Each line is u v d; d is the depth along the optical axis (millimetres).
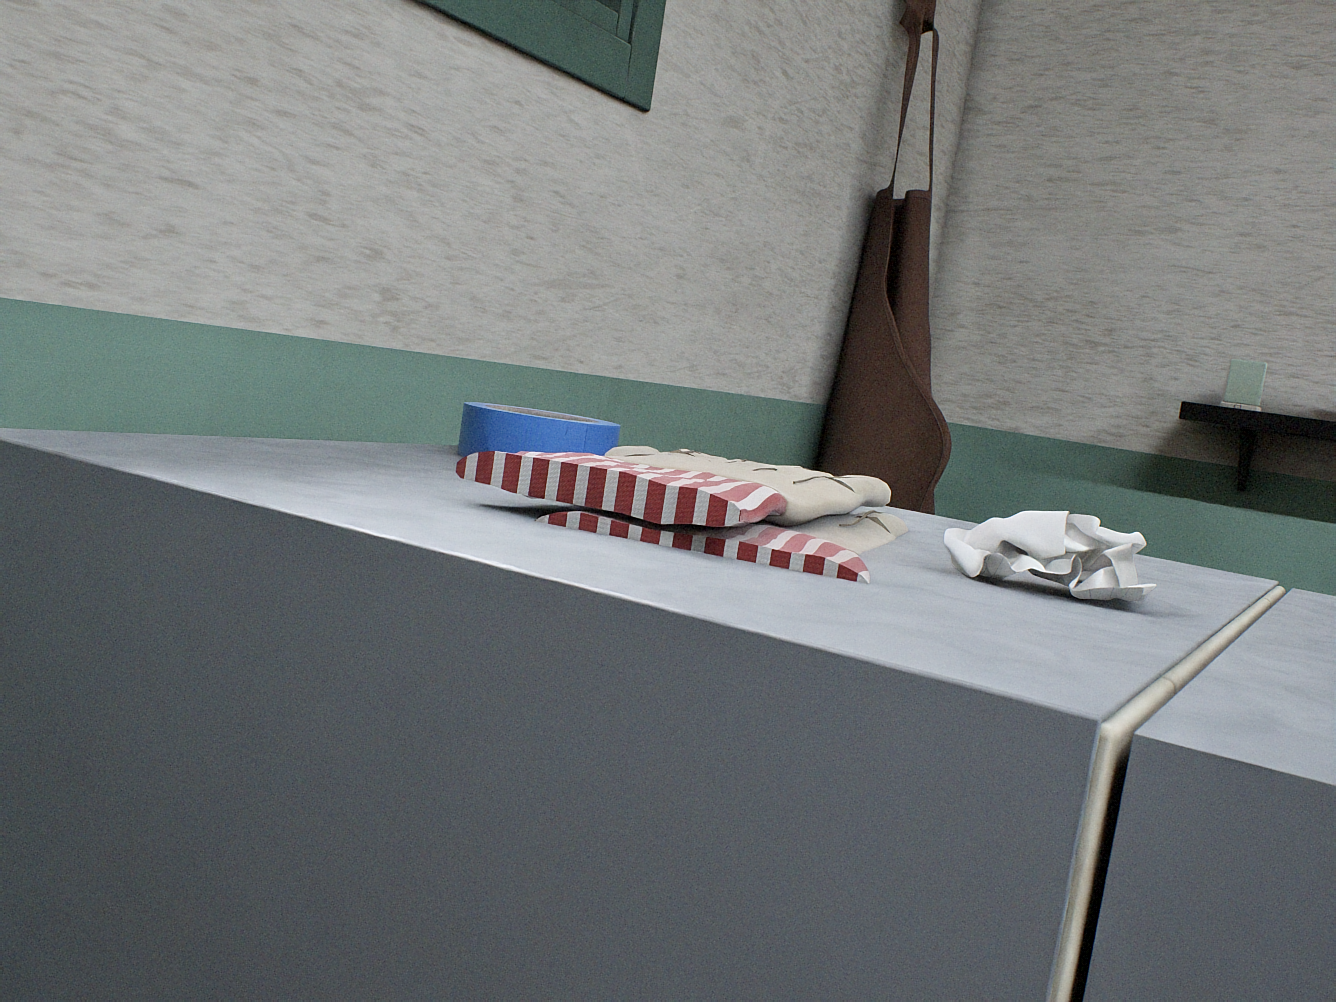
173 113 743
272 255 823
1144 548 1750
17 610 488
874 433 1526
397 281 925
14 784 490
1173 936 290
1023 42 1821
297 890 419
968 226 1862
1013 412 1833
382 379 930
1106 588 482
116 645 460
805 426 1584
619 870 359
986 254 1850
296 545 417
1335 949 274
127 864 459
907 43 1644
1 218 666
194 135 757
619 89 1106
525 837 374
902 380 1517
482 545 409
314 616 414
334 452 625
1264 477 1676
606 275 1152
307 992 417
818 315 1558
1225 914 285
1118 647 398
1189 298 1718
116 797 461
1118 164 1760
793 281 1482
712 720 344
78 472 469
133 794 457
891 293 1625
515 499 545
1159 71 1733
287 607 419
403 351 943
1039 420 1816
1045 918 302
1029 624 417
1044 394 1812
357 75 858
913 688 317
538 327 1079
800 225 1472
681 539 470
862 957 324
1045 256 1809
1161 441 1737
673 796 350
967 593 467
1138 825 294
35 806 484
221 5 757
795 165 1434
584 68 1058
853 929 325
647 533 474
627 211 1163
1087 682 335
